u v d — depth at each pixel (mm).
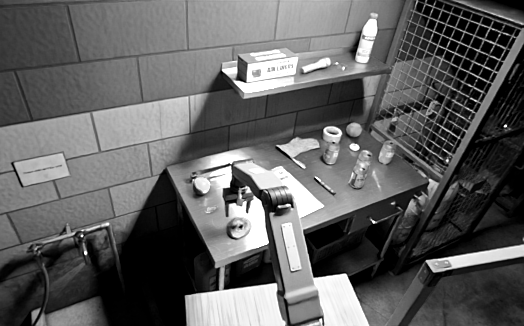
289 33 1621
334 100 2030
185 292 2145
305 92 1886
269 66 1483
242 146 1899
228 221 1485
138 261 2042
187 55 1450
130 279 2099
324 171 1798
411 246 2181
